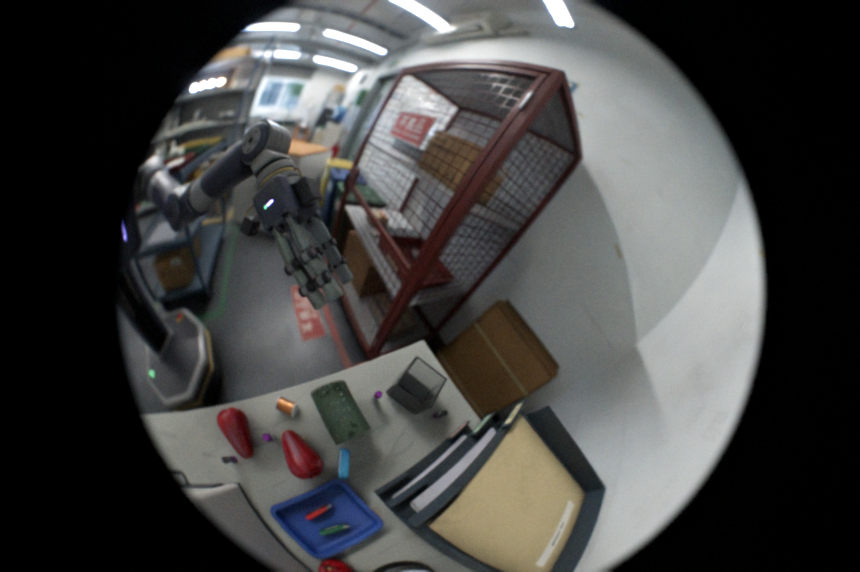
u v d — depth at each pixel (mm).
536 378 811
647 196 403
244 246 969
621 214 523
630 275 540
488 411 942
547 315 847
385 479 211
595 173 558
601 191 564
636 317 529
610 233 580
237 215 977
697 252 246
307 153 952
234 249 886
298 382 742
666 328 370
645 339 480
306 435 200
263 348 718
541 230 809
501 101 542
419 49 999
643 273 491
